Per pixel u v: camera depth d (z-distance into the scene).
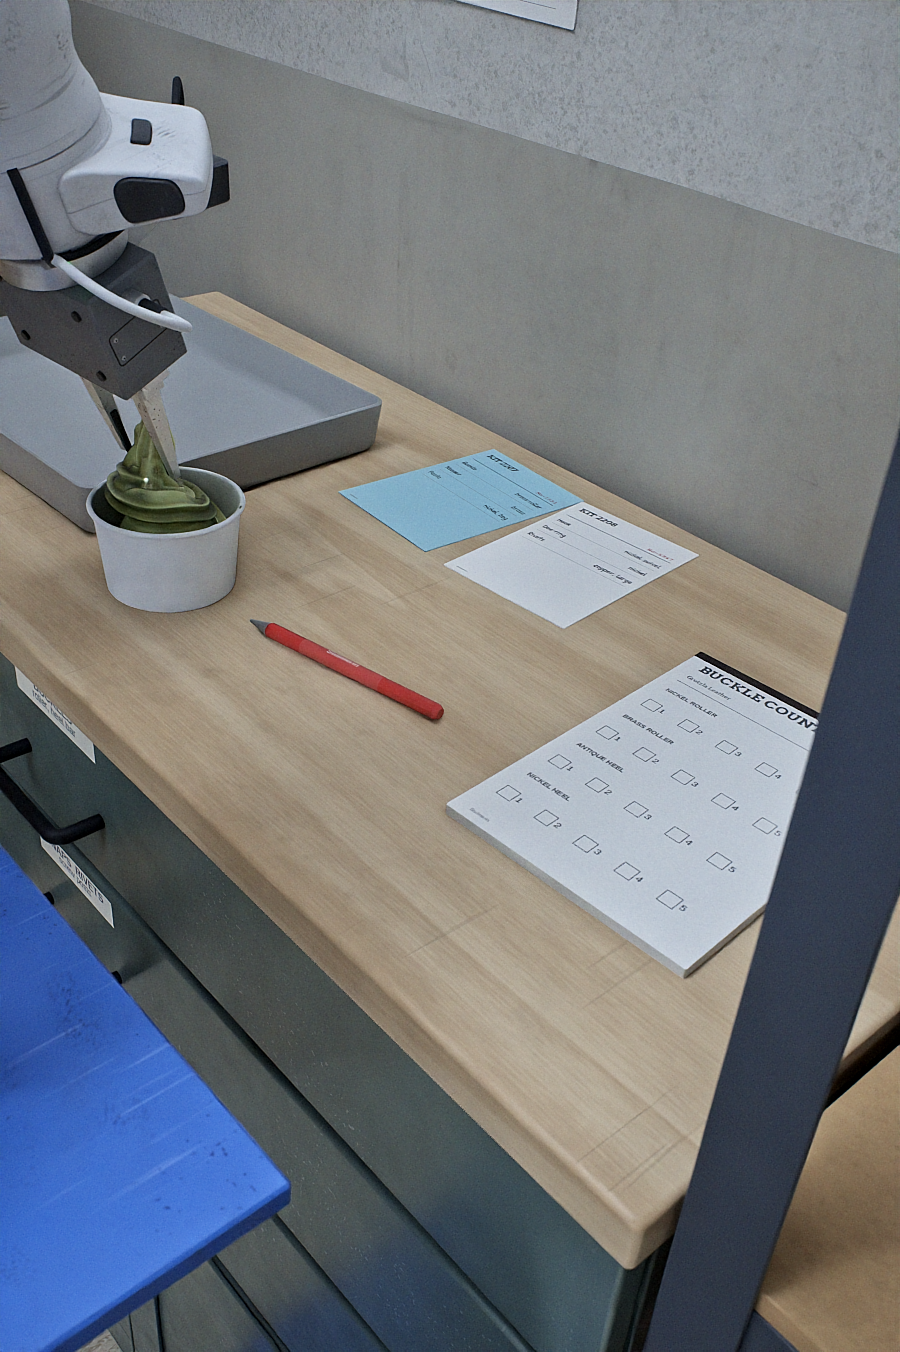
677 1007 0.564
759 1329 0.466
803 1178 0.498
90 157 0.610
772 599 0.864
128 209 0.624
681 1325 0.497
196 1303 1.006
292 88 1.138
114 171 0.609
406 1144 0.627
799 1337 0.451
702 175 0.851
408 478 0.976
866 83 0.747
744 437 0.895
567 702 0.749
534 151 0.952
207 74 1.226
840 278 0.800
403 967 0.573
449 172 1.026
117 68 1.341
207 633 0.784
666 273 0.899
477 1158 0.577
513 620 0.820
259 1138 0.778
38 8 0.557
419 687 0.752
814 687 0.780
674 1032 0.553
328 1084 0.674
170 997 0.814
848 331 0.808
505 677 0.766
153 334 0.691
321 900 0.604
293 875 0.616
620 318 0.944
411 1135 0.620
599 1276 0.531
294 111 1.146
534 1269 0.572
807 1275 0.465
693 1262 0.477
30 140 0.587
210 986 0.755
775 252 0.828
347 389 1.022
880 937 0.357
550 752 0.699
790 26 0.770
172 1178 0.445
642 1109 0.519
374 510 0.929
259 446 0.927
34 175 0.597
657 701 0.746
